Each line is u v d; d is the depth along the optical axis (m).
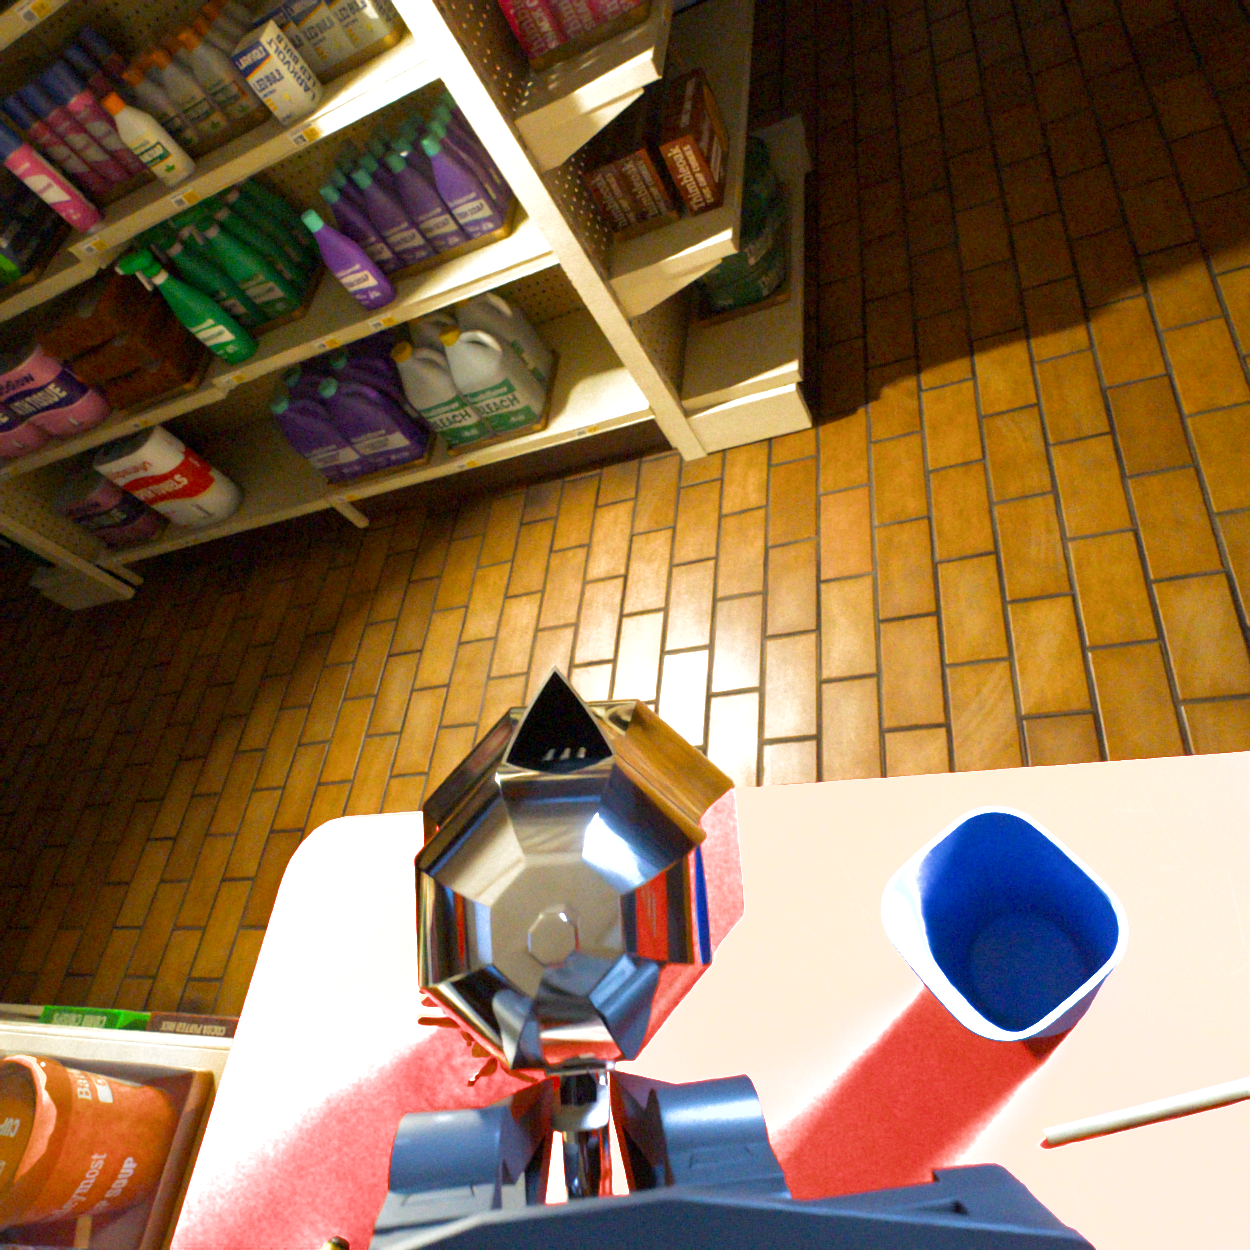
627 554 1.810
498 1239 0.119
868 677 1.426
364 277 1.649
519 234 1.608
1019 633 1.349
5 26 1.357
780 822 0.435
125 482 2.209
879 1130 0.351
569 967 0.169
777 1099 0.373
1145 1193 0.307
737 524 1.717
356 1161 0.445
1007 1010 0.350
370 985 0.496
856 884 0.404
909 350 1.746
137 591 2.656
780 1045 0.384
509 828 0.178
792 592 1.577
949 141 2.016
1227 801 0.355
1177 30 1.864
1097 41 1.961
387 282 1.683
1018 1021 0.346
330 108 1.370
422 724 1.828
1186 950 0.336
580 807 0.182
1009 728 1.283
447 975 0.175
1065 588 1.353
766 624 1.568
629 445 1.934
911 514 1.548
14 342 2.362
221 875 1.869
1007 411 1.567
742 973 0.407
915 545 1.512
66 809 2.247
